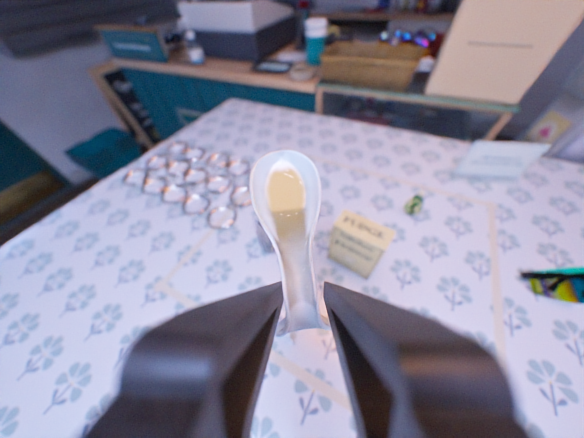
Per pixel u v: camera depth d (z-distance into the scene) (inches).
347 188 20.68
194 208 20.03
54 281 15.99
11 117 58.25
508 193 19.22
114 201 21.19
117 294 15.10
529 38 19.64
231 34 35.11
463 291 14.02
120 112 72.56
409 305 13.65
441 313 13.25
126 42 40.01
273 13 36.48
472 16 20.17
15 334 13.75
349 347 3.17
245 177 22.50
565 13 17.90
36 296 15.31
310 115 30.44
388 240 11.73
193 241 17.65
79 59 66.30
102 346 13.05
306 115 30.50
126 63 42.87
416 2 64.71
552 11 18.10
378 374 2.82
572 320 12.65
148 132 74.55
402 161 22.85
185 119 48.15
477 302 13.55
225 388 2.71
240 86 36.06
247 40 34.68
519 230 16.73
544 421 10.08
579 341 11.99
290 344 12.61
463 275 14.70
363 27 76.66
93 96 72.10
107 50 71.50
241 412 2.48
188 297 14.69
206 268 16.03
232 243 17.33
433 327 1.98
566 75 64.55
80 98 69.38
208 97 40.89
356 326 2.50
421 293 14.08
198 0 35.27
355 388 2.67
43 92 61.92
